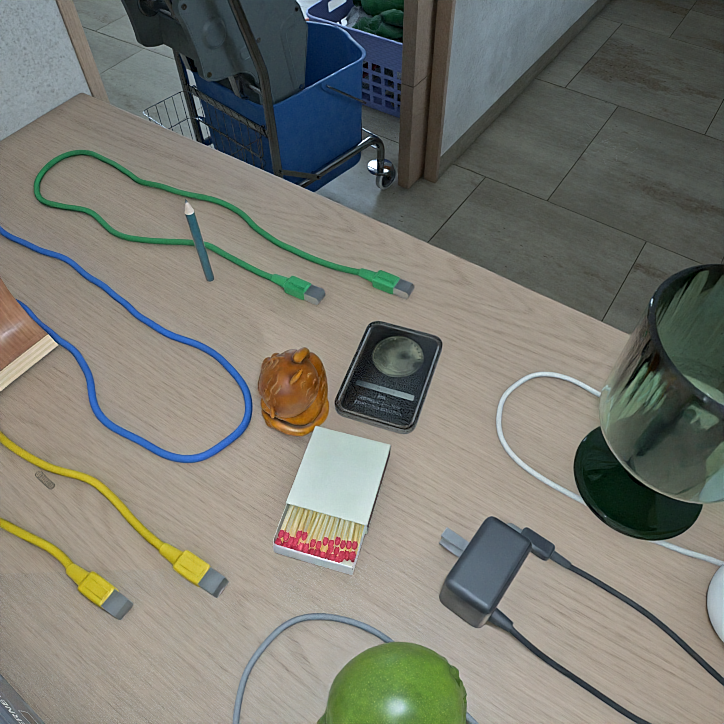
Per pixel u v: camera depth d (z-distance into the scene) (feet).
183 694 1.048
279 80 4.126
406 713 0.854
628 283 4.894
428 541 1.210
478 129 6.005
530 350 1.489
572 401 1.400
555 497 1.261
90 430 1.369
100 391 1.432
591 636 1.097
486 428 1.361
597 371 1.450
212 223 1.779
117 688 1.053
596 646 1.087
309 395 1.237
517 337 1.514
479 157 5.907
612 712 1.022
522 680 1.056
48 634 1.108
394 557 1.191
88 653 1.088
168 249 1.717
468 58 5.041
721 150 5.973
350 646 1.095
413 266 1.664
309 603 1.141
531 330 1.526
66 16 2.043
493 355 1.481
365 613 1.129
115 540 1.216
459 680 0.937
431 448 1.333
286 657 1.084
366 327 1.538
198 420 1.382
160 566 1.184
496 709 1.029
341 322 1.549
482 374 1.449
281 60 4.038
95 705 1.037
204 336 1.527
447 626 1.113
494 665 1.072
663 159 5.881
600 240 5.196
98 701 1.041
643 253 5.099
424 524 1.231
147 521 1.240
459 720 0.889
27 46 1.991
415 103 4.910
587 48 7.211
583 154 5.929
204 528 1.230
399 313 1.564
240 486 1.285
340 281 1.634
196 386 1.438
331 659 1.082
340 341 1.513
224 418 1.385
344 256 1.690
